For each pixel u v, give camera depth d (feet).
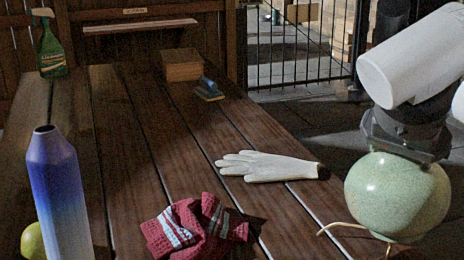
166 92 5.468
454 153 9.199
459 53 1.524
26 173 3.661
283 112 11.408
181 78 5.732
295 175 3.446
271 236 2.850
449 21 1.526
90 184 3.480
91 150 4.014
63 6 9.582
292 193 3.331
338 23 15.623
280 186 3.391
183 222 2.772
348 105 11.738
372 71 1.551
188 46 10.991
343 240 2.797
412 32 1.547
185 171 3.630
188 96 5.236
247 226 2.872
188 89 5.461
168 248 2.670
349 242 2.779
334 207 3.124
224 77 5.858
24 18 9.546
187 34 10.876
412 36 1.534
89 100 5.204
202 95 5.157
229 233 2.790
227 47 11.045
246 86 11.761
